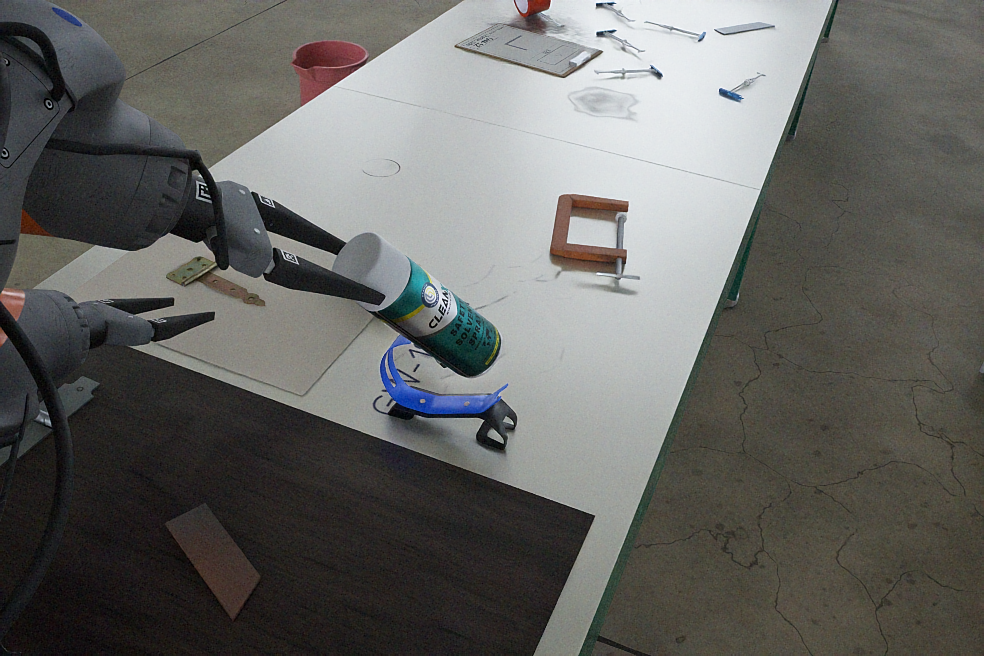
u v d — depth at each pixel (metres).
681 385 1.274
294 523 1.035
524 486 1.105
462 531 1.042
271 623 0.929
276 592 0.959
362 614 0.945
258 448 1.124
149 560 0.980
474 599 0.969
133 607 0.931
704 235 1.602
